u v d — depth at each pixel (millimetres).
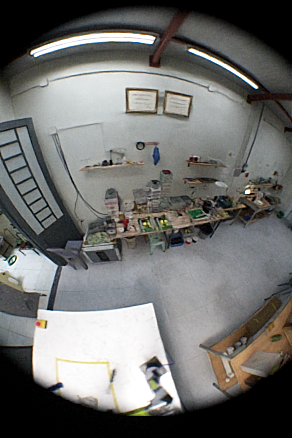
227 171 1900
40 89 551
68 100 762
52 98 679
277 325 372
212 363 490
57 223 1356
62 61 436
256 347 311
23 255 1560
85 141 1128
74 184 1443
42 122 803
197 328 964
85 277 1501
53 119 835
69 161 1220
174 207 1841
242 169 1905
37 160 892
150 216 1604
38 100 623
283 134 1419
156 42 391
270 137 1486
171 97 961
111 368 308
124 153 1357
